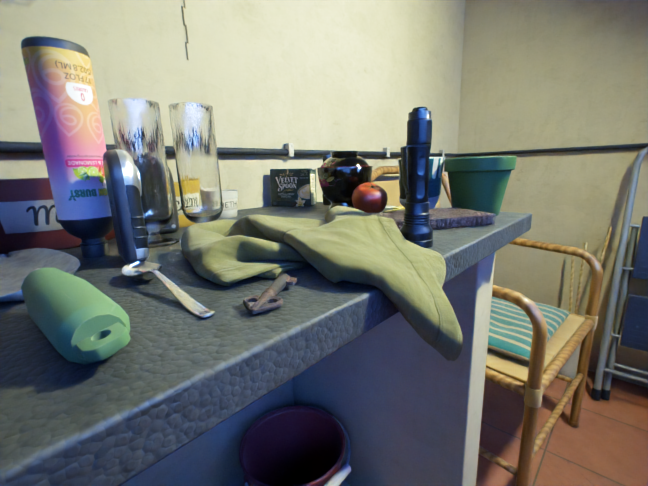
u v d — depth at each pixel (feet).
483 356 2.143
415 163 1.128
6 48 1.544
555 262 4.792
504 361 2.772
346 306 0.717
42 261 0.996
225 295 0.787
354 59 3.310
